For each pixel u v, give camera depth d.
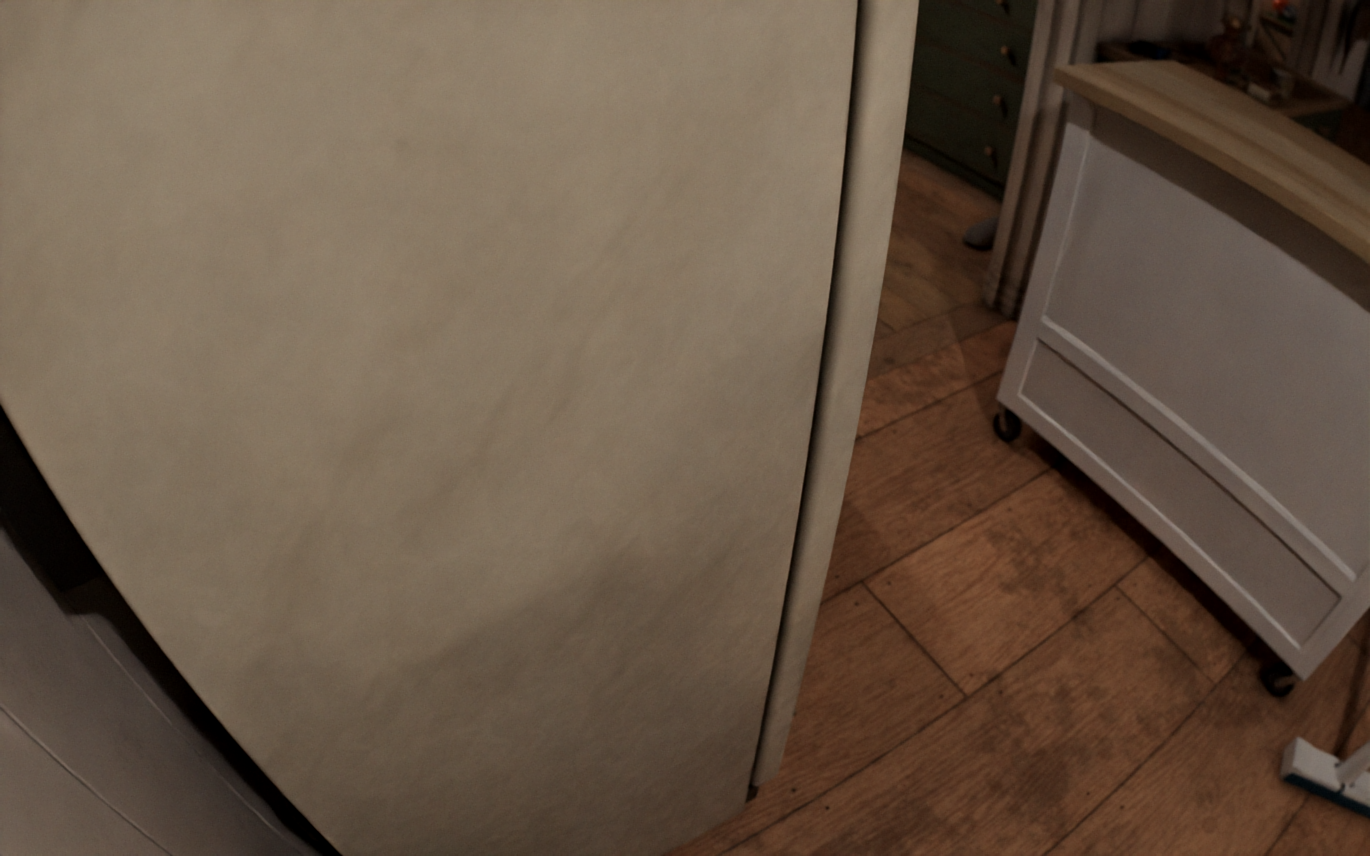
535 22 0.357
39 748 0.398
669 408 0.574
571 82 0.388
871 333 0.640
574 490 0.576
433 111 0.362
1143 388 1.455
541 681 0.703
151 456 0.388
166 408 0.377
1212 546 1.402
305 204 0.357
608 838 1.025
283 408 0.417
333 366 0.419
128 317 0.338
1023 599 1.559
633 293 0.495
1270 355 1.157
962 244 2.569
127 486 0.389
